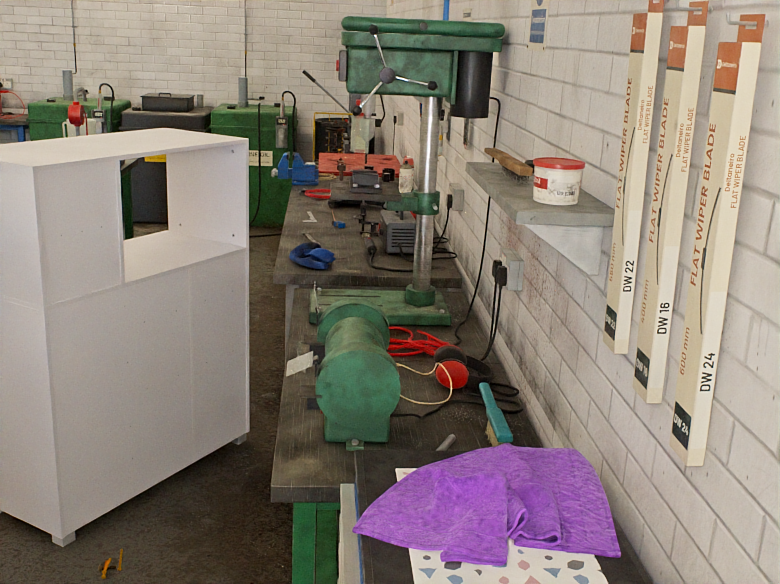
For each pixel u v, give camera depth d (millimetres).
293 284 3137
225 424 3591
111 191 2823
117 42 7843
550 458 1629
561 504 1468
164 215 7579
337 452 1916
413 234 3425
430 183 2726
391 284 3162
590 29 1801
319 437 1982
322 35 7947
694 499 1257
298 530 1858
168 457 3318
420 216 2761
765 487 1060
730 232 1127
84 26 7783
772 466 1044
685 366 1228
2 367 2855
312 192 4671
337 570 2515
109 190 2815
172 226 3669
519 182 1868
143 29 7825
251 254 6756
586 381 1775
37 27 7759
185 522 3115
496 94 2769
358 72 2569
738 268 1140
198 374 3380
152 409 3189
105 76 7925
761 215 1084
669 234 1301
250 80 8023
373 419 1840
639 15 1401
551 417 2035
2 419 2927
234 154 3401
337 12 7895
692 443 1217
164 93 7419
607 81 1685
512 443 1996
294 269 3187
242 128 7388
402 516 1411
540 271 2166
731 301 1158
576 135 1884
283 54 7974
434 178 2729
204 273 3298
